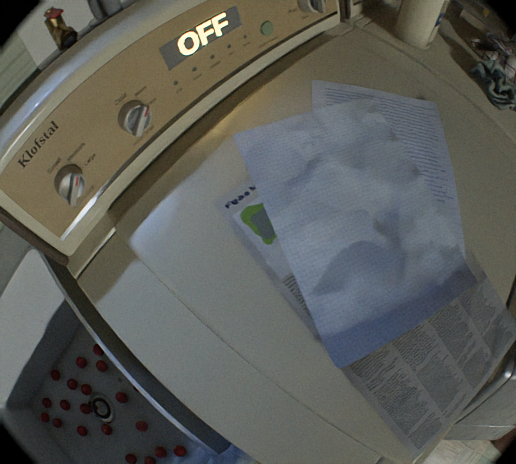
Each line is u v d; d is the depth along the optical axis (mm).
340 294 298
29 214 252
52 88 209
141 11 242
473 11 631
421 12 376
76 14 272
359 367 274
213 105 397
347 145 355
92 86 240
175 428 567
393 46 476
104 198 337
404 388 263
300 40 439
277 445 265
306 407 269
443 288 293
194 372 293
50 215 278
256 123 368
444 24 535
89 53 222
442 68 454
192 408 280
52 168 253
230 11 305
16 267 375
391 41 473
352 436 251
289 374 275
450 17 562
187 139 386
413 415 252
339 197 332
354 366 274
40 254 382
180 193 337
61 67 216
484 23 606
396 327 278
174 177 344
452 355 271
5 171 202
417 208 328
